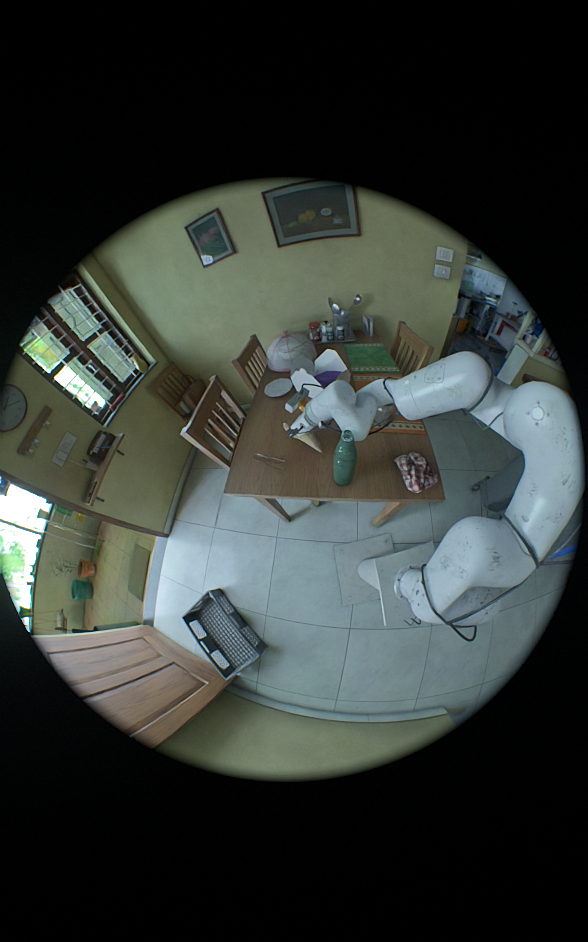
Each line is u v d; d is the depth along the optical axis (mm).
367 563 843
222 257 576
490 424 167
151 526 1322
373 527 1123
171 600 1207
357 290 737
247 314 996
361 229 364
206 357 1364
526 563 80
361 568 914
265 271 693
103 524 1949
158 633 1032
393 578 424
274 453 652
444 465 1142
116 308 655
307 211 315
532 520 81
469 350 1680
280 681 770
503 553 99
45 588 842
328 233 427
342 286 735
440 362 169
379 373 723
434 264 395
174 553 1412
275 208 305
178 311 912
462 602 143
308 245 516
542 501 71
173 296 786
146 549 1506
